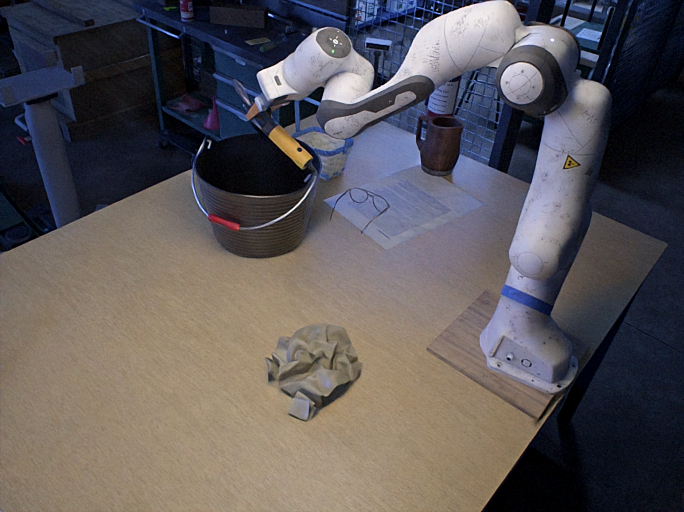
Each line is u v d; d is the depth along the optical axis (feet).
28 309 4.523
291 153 4.559
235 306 4.682
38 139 7.196
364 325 4.600
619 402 7.744
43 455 3.574
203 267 5.028
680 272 9.995
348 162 6.554
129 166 11.638
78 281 4.802
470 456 3.744
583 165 3.287
